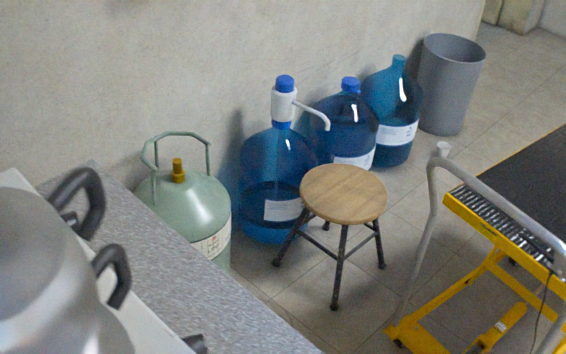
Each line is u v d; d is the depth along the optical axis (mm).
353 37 2225
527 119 2917
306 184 1823
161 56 1566
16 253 348
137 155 1696
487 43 3617
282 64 1986
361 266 2053
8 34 1187
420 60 2630
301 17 1926
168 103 1681
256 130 2073
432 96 2604
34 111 1346
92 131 1520
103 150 1585
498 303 1947
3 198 387
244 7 1702
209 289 796
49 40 1276
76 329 375
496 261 1954
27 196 399
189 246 856
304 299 1924
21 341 337
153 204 1565
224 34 1702
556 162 1540
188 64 1659
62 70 1348
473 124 2830
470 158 2603
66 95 1396
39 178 1461
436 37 2665
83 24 1324
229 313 766
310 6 1930
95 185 468
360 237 2166
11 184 808
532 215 1358
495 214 1352
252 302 783
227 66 1786
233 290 797
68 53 1336
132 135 1639
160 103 1657
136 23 1442
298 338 742
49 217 384
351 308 1905
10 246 351
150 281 799
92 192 472
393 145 2384
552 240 963
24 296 334
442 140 2698
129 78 1522
